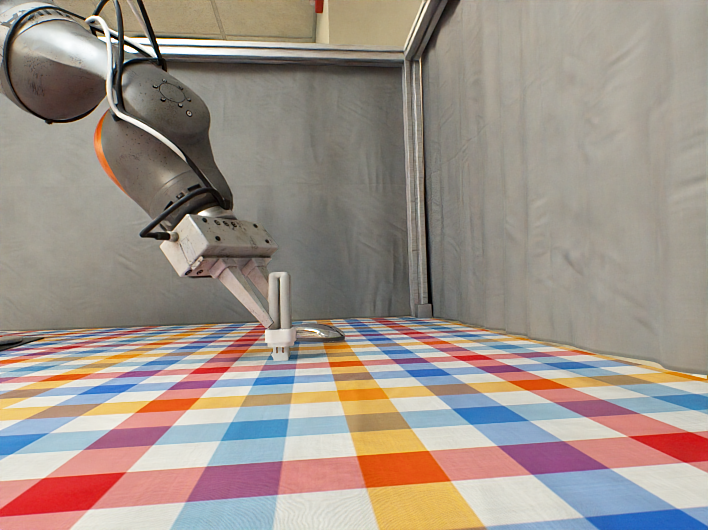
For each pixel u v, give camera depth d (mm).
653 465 195
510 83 710
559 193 585
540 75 612
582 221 535
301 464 208
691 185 378
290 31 2646
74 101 578
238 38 2702
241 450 229
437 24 1078
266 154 1209
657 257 422
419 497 172
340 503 169
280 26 2593
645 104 437
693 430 239
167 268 1166
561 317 587
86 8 2379
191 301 1165
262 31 2637
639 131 447
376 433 249
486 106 802
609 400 303
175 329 1019
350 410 298
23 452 235
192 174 530
